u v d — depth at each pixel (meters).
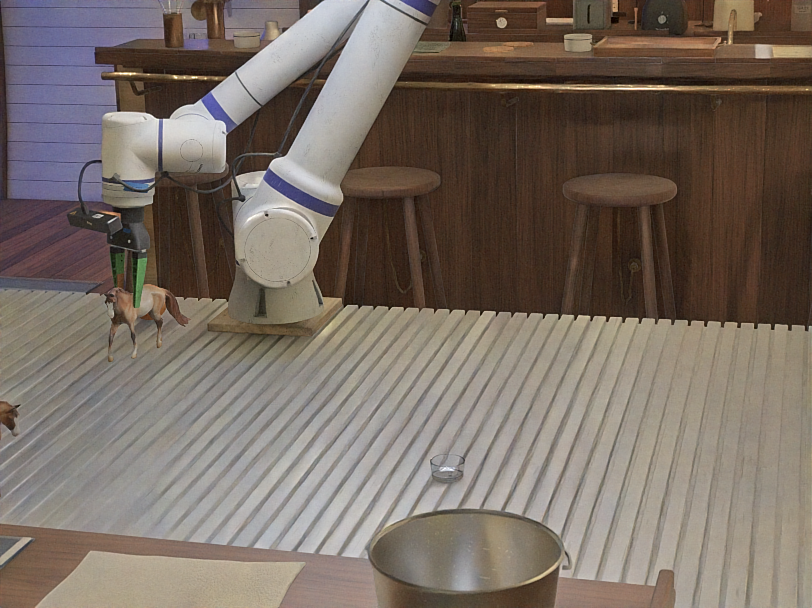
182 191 5.552
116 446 2.726
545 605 1.577
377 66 3.047
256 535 2.370
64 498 2.517
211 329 3.337
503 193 5.167
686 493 2.478
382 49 3.039
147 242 3.115
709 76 4.746
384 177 4.875
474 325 3.378
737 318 5.114
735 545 2.295
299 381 3.025
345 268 4.844
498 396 2.938
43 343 3.304
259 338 3.287
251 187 3.267
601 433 2.762
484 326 3.329
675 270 5.107
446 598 1.531
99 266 6.928
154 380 3.051
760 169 4.969
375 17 3.037
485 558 1.713
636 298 5.159
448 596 1.530
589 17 6.759
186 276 5.640
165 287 5.371
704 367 3.045
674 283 5.120
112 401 2.943
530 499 2.489
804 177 4.954
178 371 3.098
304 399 2.928
